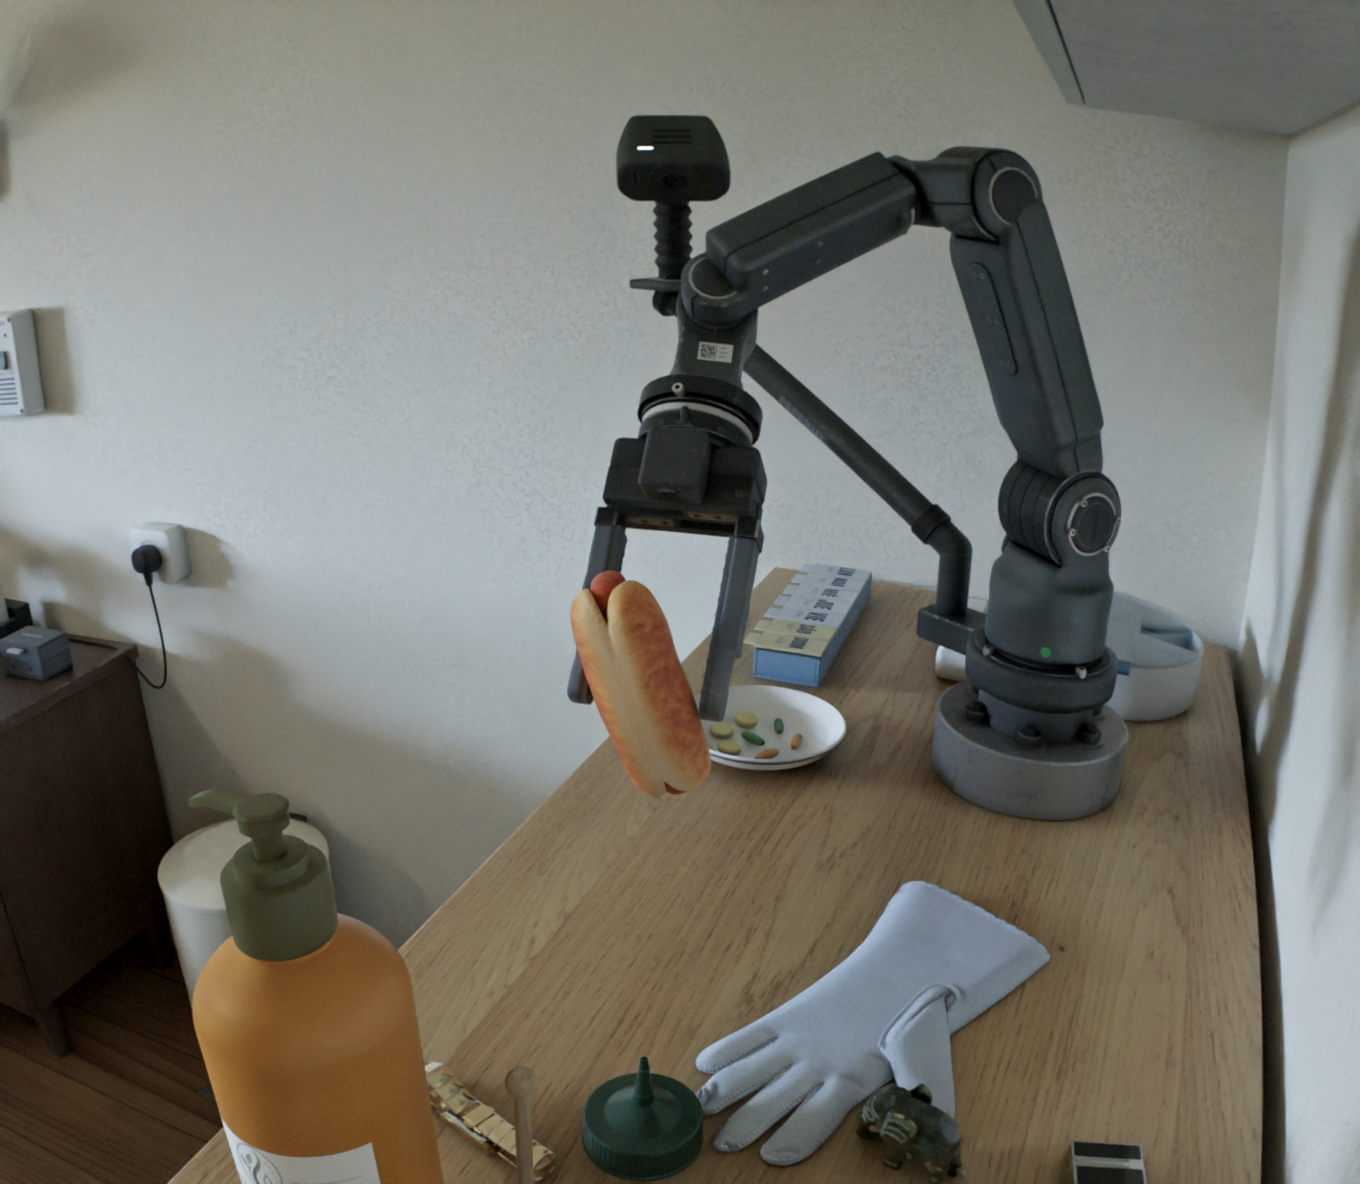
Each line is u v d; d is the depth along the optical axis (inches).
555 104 45.06
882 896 28.51
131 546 66.99
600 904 28.89
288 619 65.93
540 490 54.83
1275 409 36.16
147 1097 71.70
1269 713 32.87
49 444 68.45
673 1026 24.86
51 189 59.01
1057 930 26.80
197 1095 71.83
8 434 69.79
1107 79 25.19
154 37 51.26
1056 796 30.63
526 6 43.11
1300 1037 21.18
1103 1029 23.61
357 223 52.12
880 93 38.90
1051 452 27.46
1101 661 30.70
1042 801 30.78
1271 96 22.96
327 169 51.31
